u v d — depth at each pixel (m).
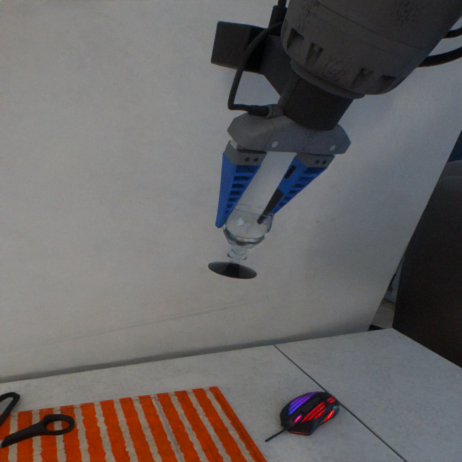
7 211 0.458
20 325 0.561
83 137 0.433
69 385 0.580
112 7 0.370
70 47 0.380
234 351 0.685
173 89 0.430
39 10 0.356
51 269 0.521
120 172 0.469
